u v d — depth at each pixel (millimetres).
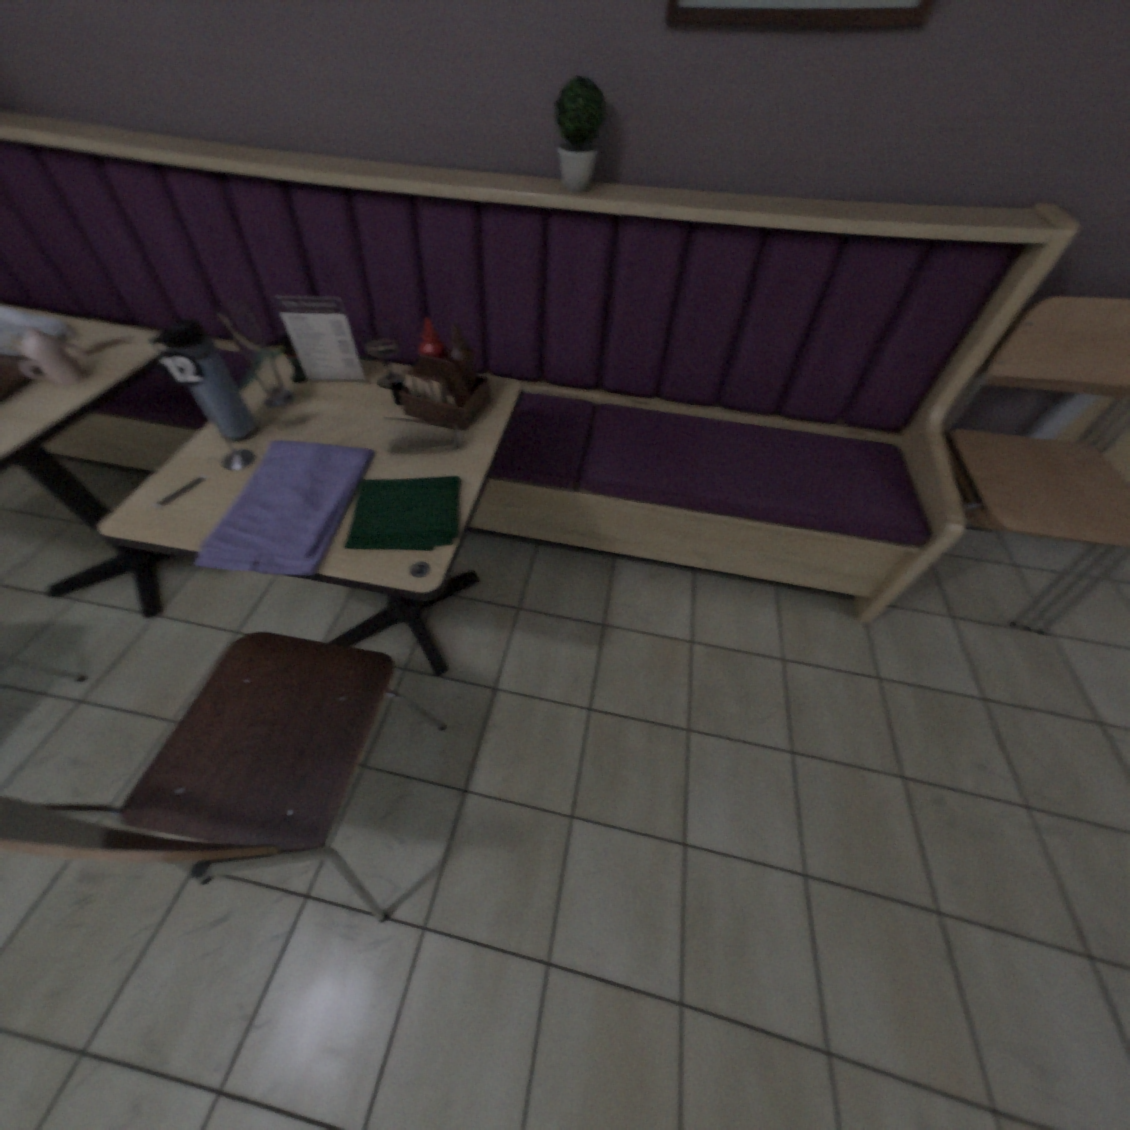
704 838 1285
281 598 1731
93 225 1716
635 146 1351
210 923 1166
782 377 1567
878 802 1349
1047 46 1104
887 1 1087
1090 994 1129
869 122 1230
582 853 1259
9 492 2031
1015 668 1611
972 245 1273
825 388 1562
